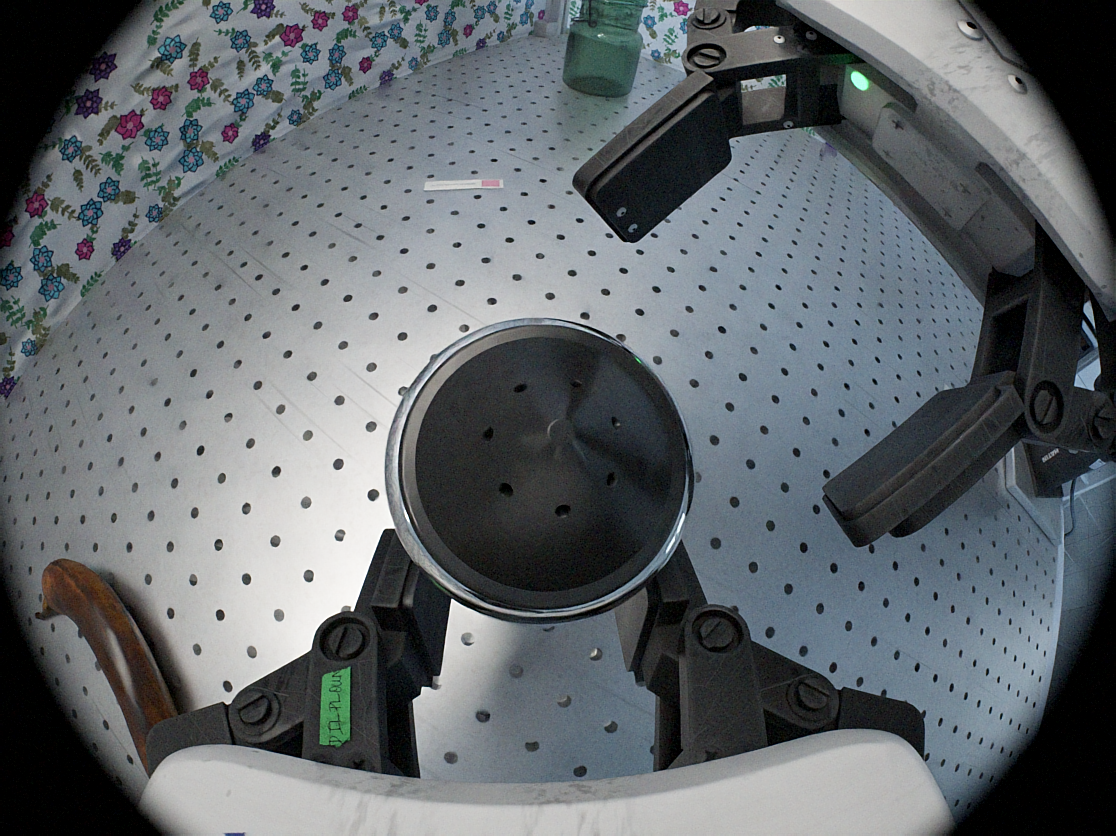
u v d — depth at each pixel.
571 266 0.262
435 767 0.132
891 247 0.353
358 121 0.333
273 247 0.246
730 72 0.068
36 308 0.164
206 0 0.151
